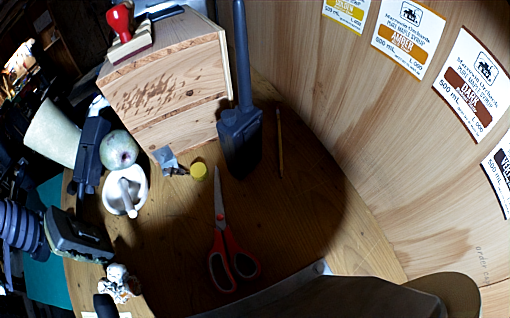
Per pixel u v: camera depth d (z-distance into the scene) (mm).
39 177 998
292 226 281
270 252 262
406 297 54
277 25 312
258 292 225
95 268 236
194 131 323
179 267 251
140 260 253
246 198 308
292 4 241
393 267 224
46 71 1678
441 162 132
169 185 325
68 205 301
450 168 121
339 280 157
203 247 268
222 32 202
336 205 293
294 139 366
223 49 224
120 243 266
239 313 208
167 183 327
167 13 294
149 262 253
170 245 269
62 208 296
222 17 546
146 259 255
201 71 237
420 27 93
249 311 209
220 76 258
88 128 257
